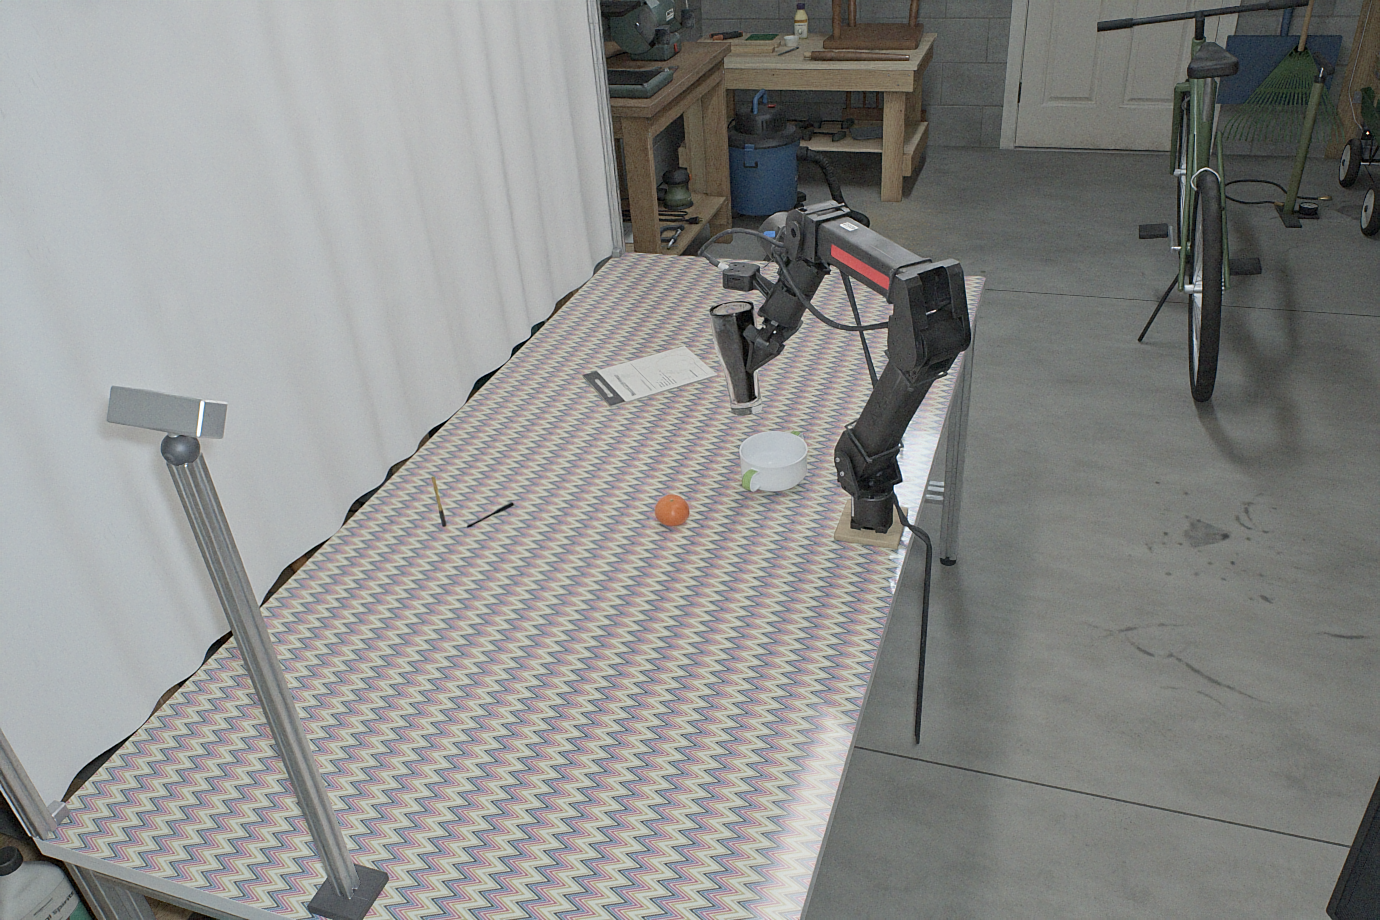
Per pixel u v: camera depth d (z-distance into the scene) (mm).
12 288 1128
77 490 1242
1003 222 4553
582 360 2111
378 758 1282
